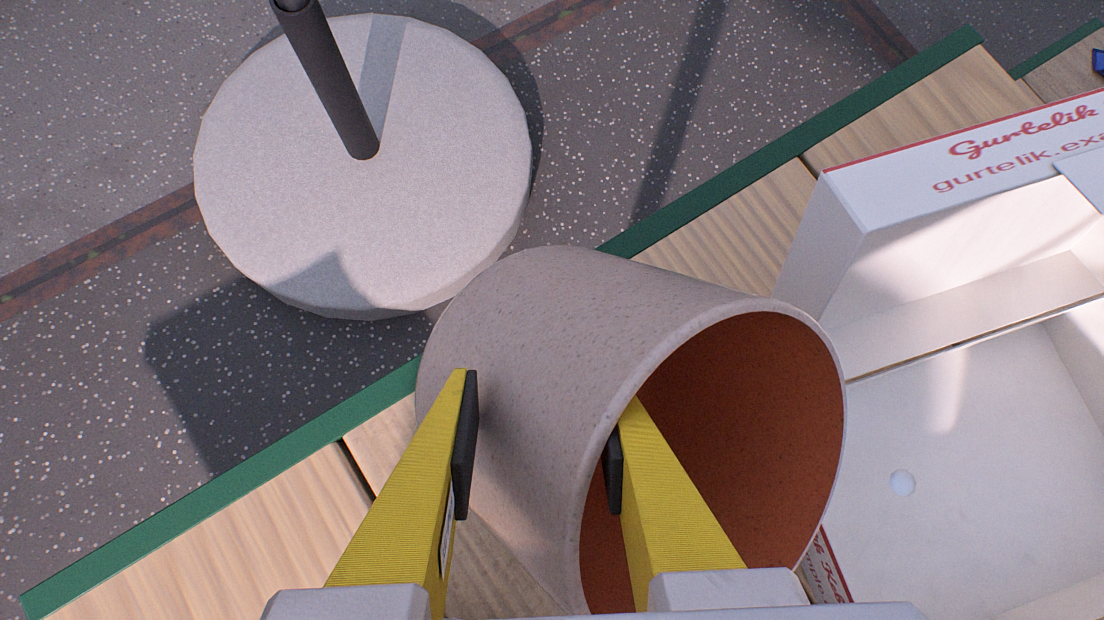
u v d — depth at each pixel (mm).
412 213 1058
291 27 786
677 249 313
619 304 136
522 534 132
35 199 1106
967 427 296
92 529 971
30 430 1004
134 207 1112
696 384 200
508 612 265
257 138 1078
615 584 167
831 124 336
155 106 1166
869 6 1318
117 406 1021
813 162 331
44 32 1194
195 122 1162
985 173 173
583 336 132
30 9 1205
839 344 266
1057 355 308
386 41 1143
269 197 1051
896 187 171
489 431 140
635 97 1229
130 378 1034
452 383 132
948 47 353
